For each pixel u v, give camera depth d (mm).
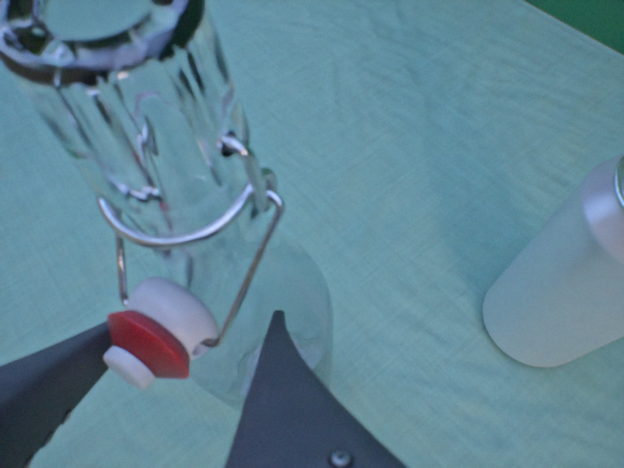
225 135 79
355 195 361
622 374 284
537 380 284
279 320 122
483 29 457
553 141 380
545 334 238
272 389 81
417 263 328
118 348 106
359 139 390
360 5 486
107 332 117
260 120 406
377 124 398
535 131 387
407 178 367
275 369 89
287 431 67
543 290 218
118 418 282
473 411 276
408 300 314
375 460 60
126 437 276
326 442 64
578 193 187
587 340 224
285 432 67
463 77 424
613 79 414
